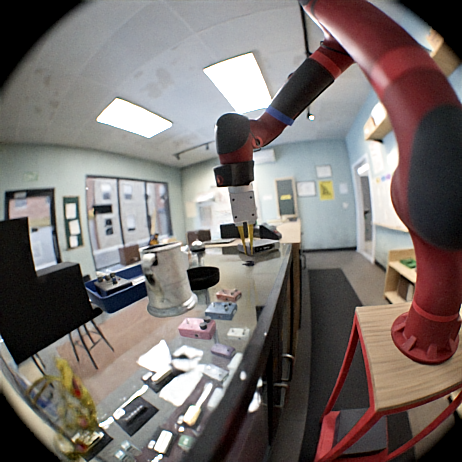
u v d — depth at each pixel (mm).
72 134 1567
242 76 1526
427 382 97
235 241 1099
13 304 78
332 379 803
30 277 121
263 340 207
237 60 1233
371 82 105
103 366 925
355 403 548
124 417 179
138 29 521
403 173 120
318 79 264
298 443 417
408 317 238
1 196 658
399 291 1337
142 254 272
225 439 79
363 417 145
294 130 3251
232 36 885
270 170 4256
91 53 505
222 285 1029
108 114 1571
